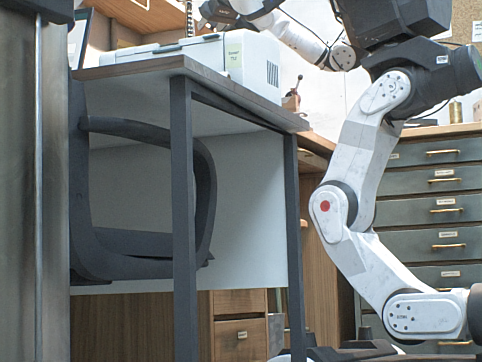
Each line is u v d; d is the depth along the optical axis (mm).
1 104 740
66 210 820
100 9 3074
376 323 3253
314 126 3917
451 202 3197
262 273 2082
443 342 3158
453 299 2203
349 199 2395
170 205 2189
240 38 1866
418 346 3188
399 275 2328
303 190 3418
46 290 764
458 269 3165
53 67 802
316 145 3218
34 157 751
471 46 2309
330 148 3322
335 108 3890
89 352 2432
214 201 1810
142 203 2218
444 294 2216
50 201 781
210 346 2303
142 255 1649
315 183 3403
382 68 2505
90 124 1499
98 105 1795
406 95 2334
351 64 2674
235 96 1756
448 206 3201
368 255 2375
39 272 738
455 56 2302
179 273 1525
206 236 1773
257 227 2099
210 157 1802
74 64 1971
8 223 733
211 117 1946
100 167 2274
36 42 762
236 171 2134
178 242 1533
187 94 1567
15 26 760
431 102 2357
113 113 1874
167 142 1688
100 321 2430
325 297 3342
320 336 3333
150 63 1547
